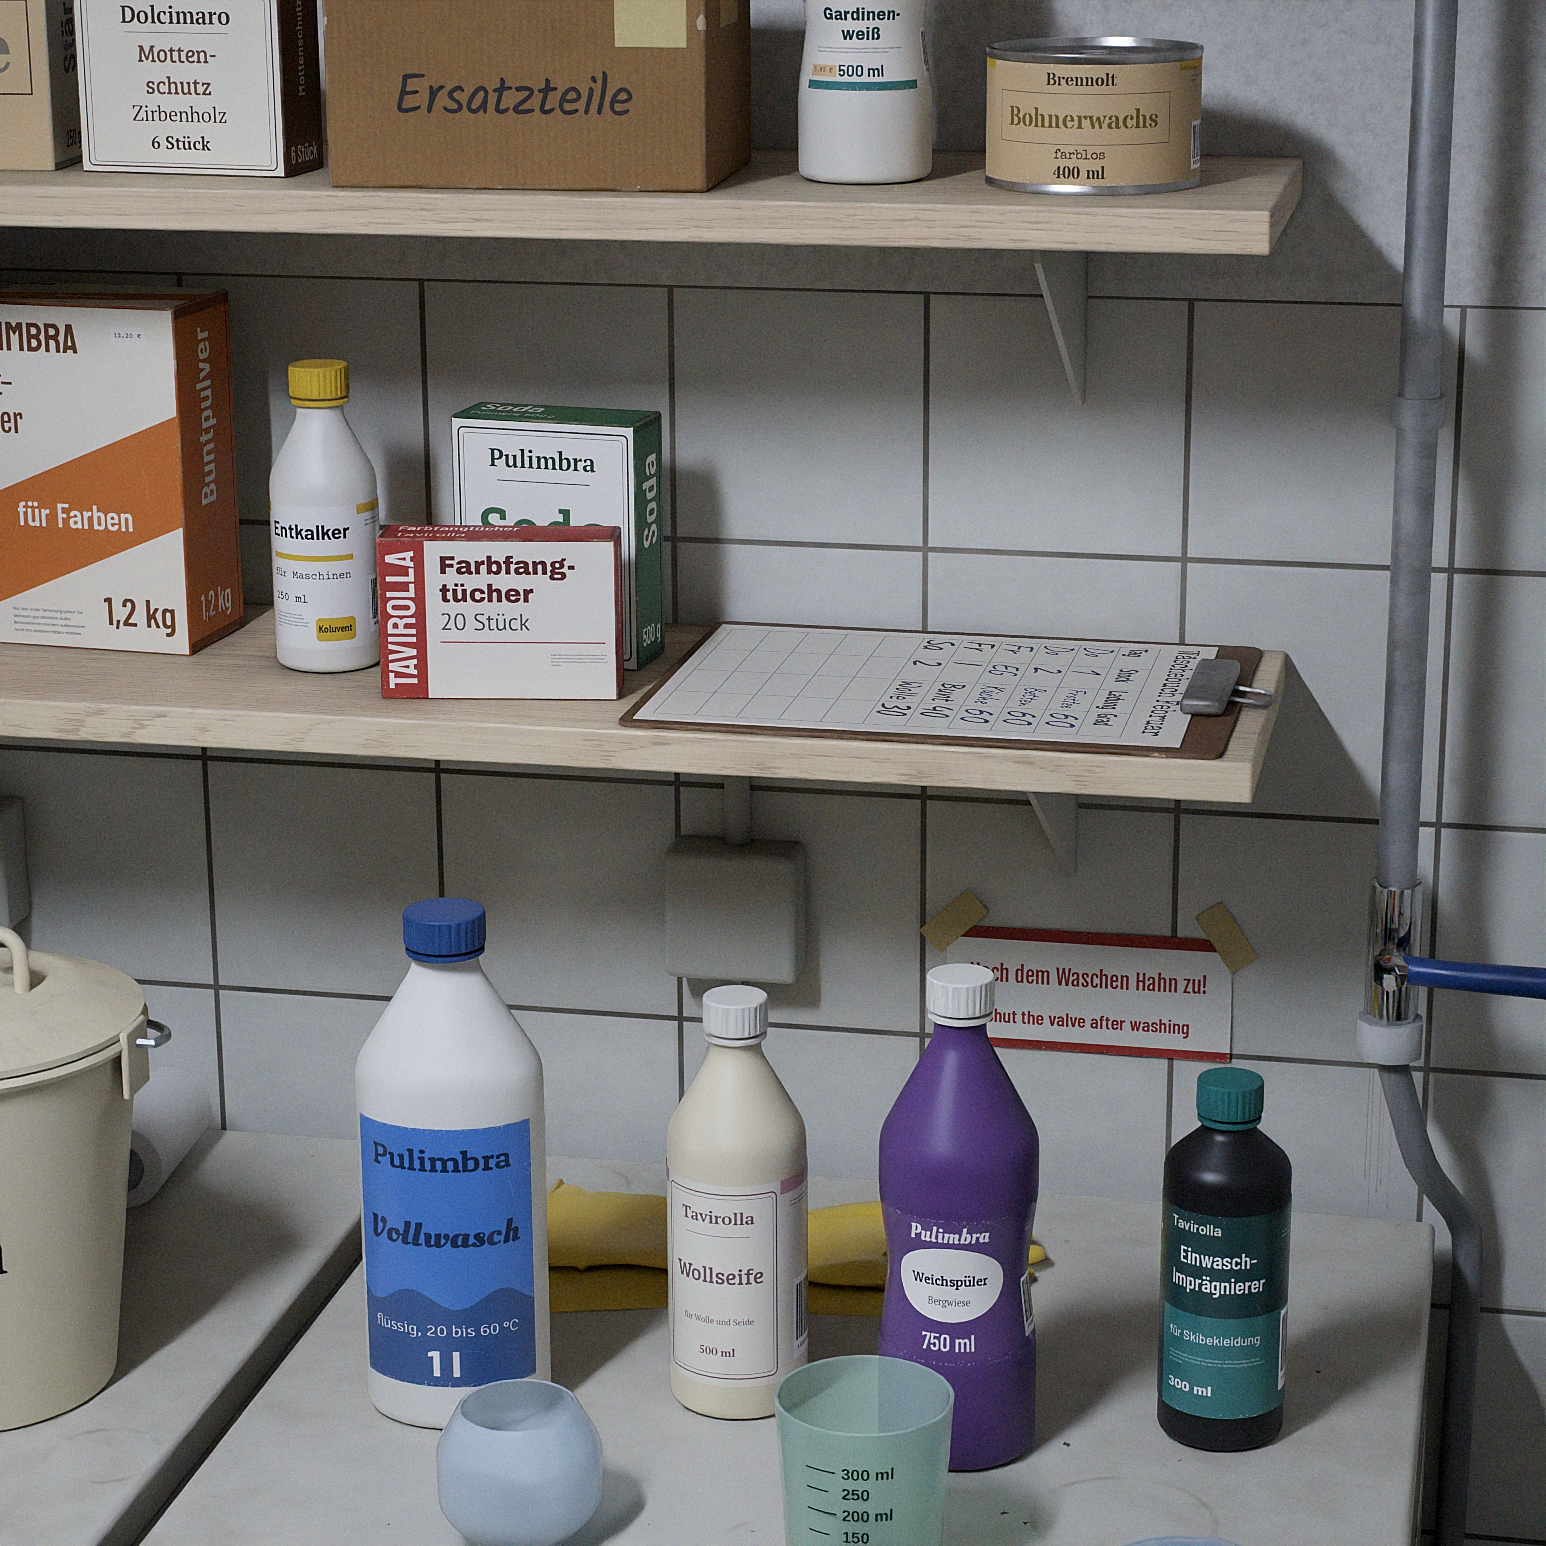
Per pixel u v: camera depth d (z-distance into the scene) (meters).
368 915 2.207
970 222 1.769
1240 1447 1.797
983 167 1.919
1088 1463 1.790
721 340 2.060
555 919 2.182
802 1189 1.821
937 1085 1.742
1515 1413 2.140
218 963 2.238
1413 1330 1.937
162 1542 1.717
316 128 1.920
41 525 2.043
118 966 2.253
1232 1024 2.110
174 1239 2.064
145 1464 1.795
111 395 2.008
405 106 1.831
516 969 2.196
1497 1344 2.130
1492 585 2.006
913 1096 1.750
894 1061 2.161
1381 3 1.931
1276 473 2.014
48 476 2.033
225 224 1.850
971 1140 1.734
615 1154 2.217
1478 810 2.043
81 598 2.048
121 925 2.245
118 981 1.864
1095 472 2.035
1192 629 2.049
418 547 1.921
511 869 2.179
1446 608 2.015
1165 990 2.110
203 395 2.030
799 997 2.162
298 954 2.225
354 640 1.995
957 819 2.110
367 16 1.822
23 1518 1.741
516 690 1.941
